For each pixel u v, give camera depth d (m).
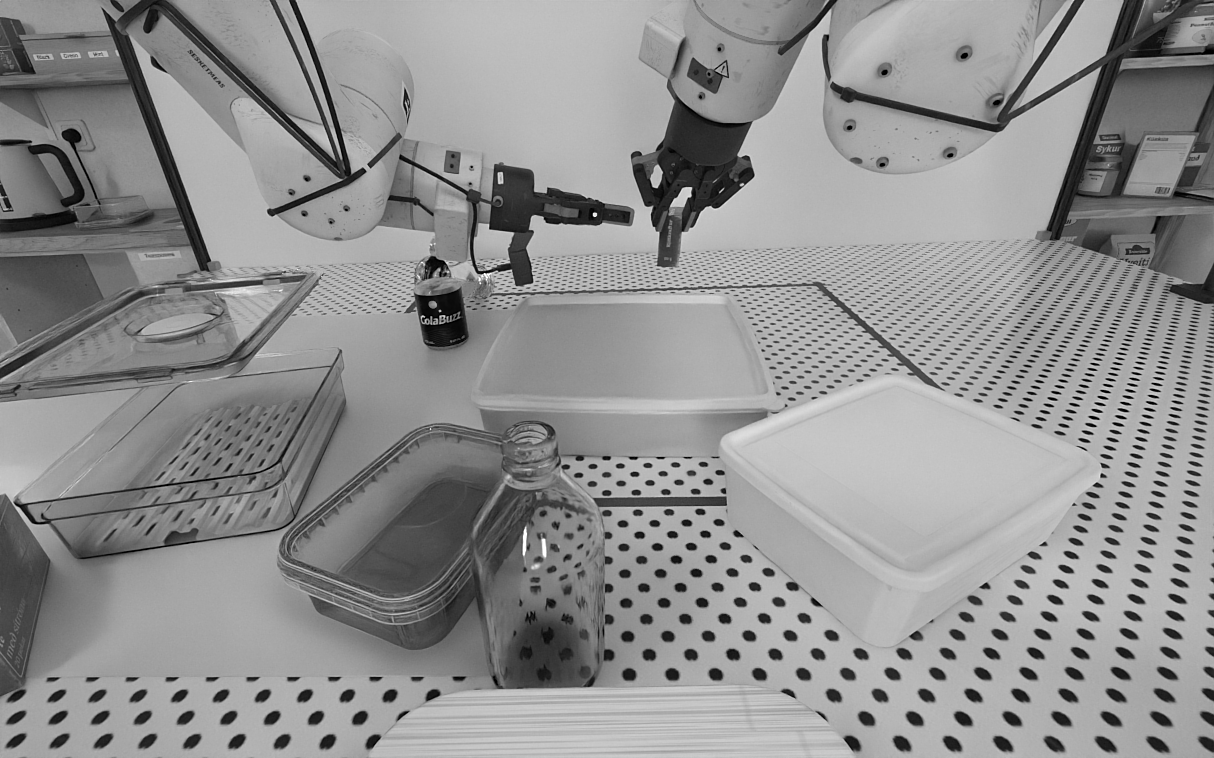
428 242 1.224
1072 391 0.614
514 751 0.233
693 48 0.432
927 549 0.325
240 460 0.546
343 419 0.628
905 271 1.023
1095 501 0.457
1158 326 0.758
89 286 1.800
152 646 0.370
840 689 0.325
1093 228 1.712
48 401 0.700
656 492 0.491
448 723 0.244
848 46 0.298
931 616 0.353
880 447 0.416
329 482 0.523
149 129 1.113
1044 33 1.013
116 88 1.586
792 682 0.330
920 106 0.296
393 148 0.489
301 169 0.424
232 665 0.355
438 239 0.616
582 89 1.076
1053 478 0.378
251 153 0.416
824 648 0.349
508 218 0.628
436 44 1.048
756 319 0.845
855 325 0.807
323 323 0.909
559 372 0.581
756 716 0.241
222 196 1.190
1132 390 0.611
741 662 0.343
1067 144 1.098
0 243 1.400
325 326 0.896
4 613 0.356
